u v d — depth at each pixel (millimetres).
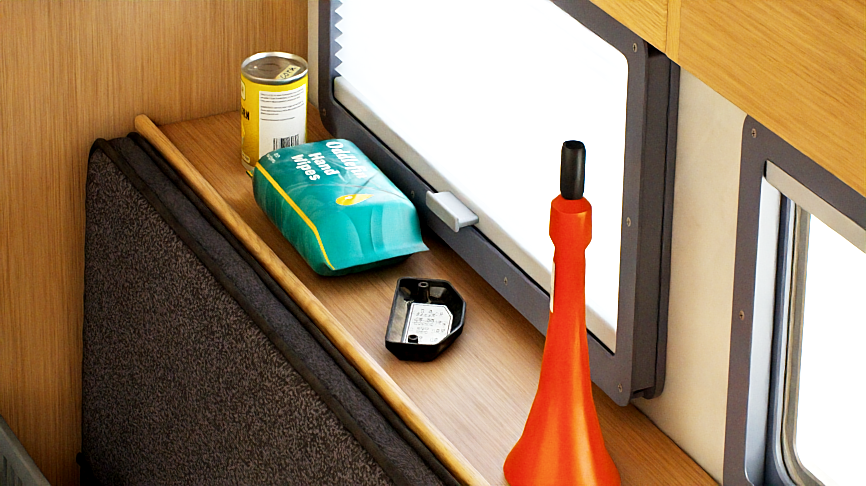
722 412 2141
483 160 2418
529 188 2338
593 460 2123
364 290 2430
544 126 2308
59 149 2693
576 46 2240
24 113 2663
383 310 2397
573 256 2082
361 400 2229
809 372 2044
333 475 2198
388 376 2259
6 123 2657
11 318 2721
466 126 2445
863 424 2098
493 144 2386
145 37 2704
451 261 2485
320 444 2222
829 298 2048
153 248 2529
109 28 2682
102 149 2667
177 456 2504
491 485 2140
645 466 2172
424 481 2121
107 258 2634
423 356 2311
